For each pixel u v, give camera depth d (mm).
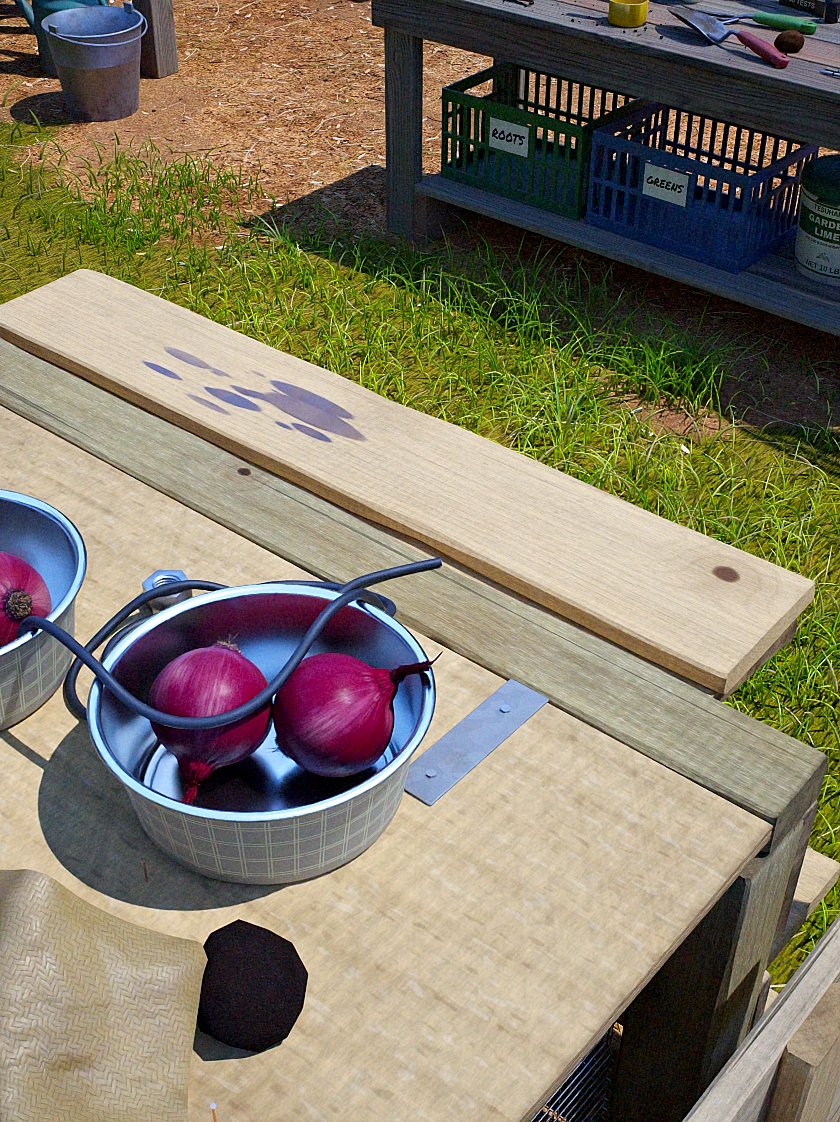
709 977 936
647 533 1146
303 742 838
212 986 730
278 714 850
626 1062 1047
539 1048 736
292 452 1237
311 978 769
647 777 886
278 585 909
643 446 2763
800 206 3078
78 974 685
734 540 2562
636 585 1093
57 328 1411
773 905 939
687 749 900
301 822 775
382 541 1071
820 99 2707
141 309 1443
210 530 1088
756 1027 786
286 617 916
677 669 1037
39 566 1001
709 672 1019
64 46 4083
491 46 3139
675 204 3141
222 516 1096
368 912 804
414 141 3448
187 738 841
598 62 2983
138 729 883
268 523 1089
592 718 923
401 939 789
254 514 1098
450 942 788
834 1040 783
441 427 1269
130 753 871
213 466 1150
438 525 1154
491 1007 755
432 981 768
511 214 3370
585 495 1187
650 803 869
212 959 742
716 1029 964
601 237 3272
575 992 762
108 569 1050
